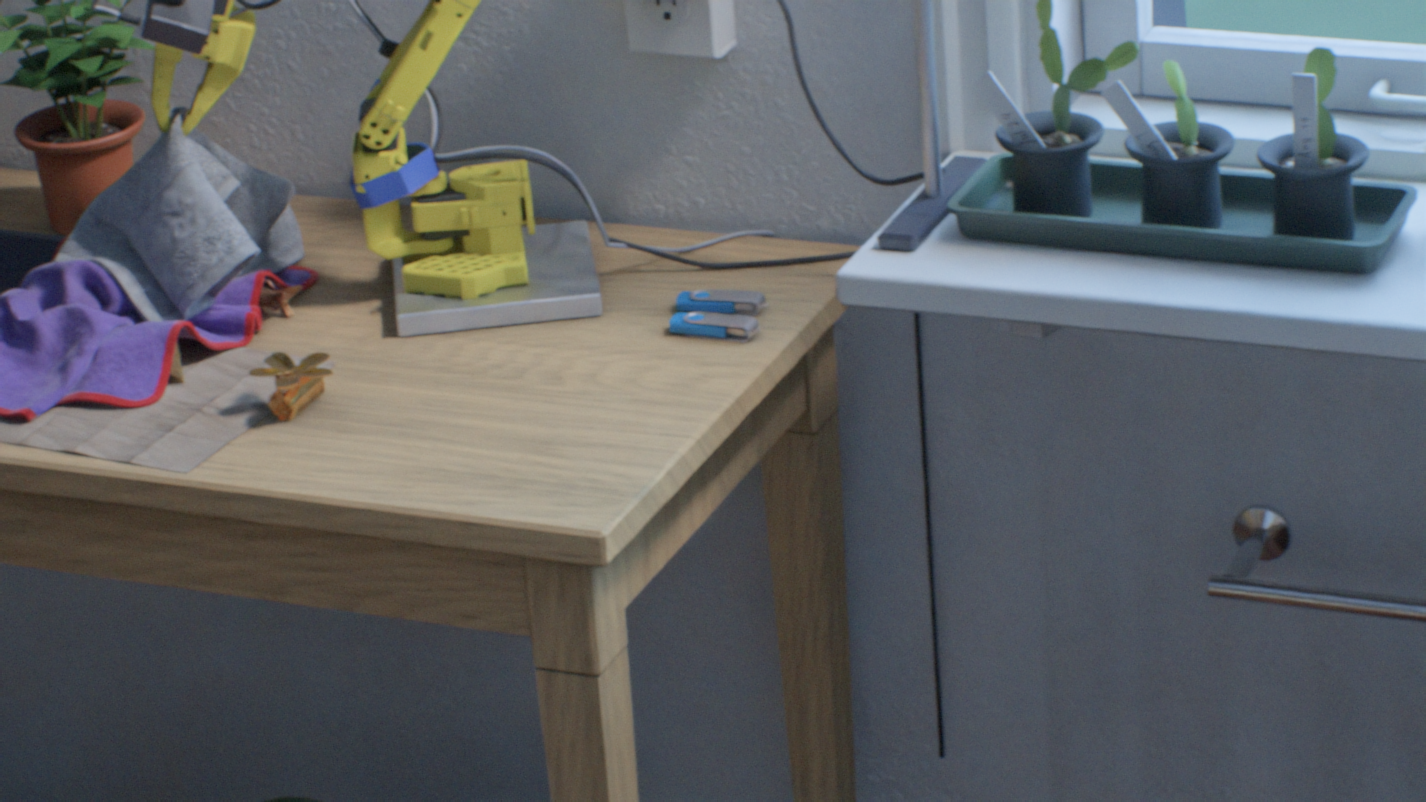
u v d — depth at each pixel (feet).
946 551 9.702
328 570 8.556
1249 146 8.932
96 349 8.931
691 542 9.994
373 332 9.136
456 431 8.604
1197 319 8.273
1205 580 9.445
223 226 9.030
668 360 8.864
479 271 9.119
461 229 9.204
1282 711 9.509
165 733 10.969
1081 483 9.471
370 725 10.662
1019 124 8.619
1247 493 9.302
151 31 8.696
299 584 8.604
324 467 8.487
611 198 9.667
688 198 9.579
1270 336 8.221
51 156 9.723
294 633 10.635
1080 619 9.630
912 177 9.015
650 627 10.155
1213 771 9.657
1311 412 9.147
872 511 9.740
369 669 10.583
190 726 10.922
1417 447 9.075
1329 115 8.347
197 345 9.138
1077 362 9.339
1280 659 9.452
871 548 9.786
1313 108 8.315
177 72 10.027
